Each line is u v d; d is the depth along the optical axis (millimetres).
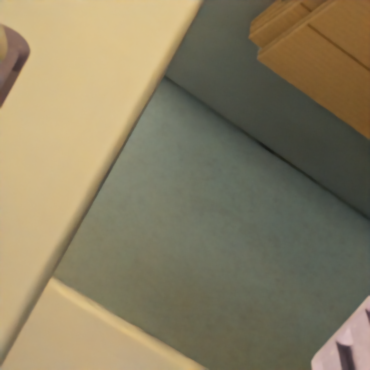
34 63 97
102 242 729
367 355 76
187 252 759
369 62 583
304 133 749
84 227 725
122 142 100
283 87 703
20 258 92
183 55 727
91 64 100
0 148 93
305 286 800
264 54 627
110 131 99
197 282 757
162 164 767
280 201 809
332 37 577
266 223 798
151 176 760
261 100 734
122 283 728
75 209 96
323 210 826
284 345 779
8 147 94
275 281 789
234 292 769
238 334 762
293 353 781
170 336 736
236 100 751
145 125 768
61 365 93
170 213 760
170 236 755
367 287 828
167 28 105
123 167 751
